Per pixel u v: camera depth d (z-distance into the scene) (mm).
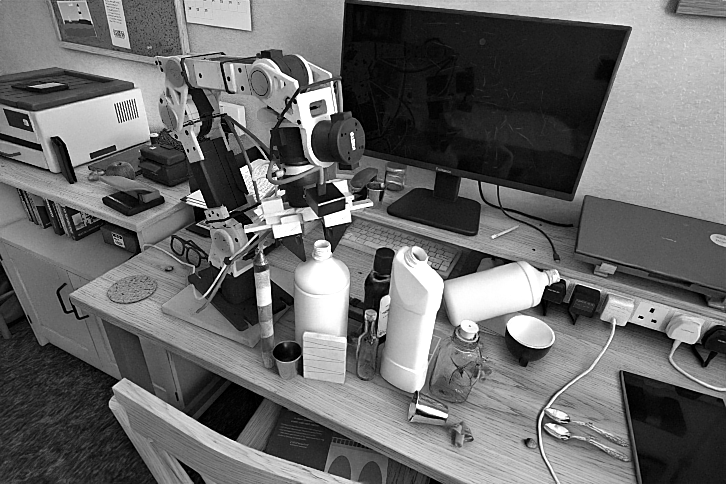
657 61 838
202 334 822
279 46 1175
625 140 923
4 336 1721
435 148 948
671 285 832
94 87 1284
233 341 812
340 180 689
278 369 735
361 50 928
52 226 1495
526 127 855
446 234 946
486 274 843
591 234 837
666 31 812
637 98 879
